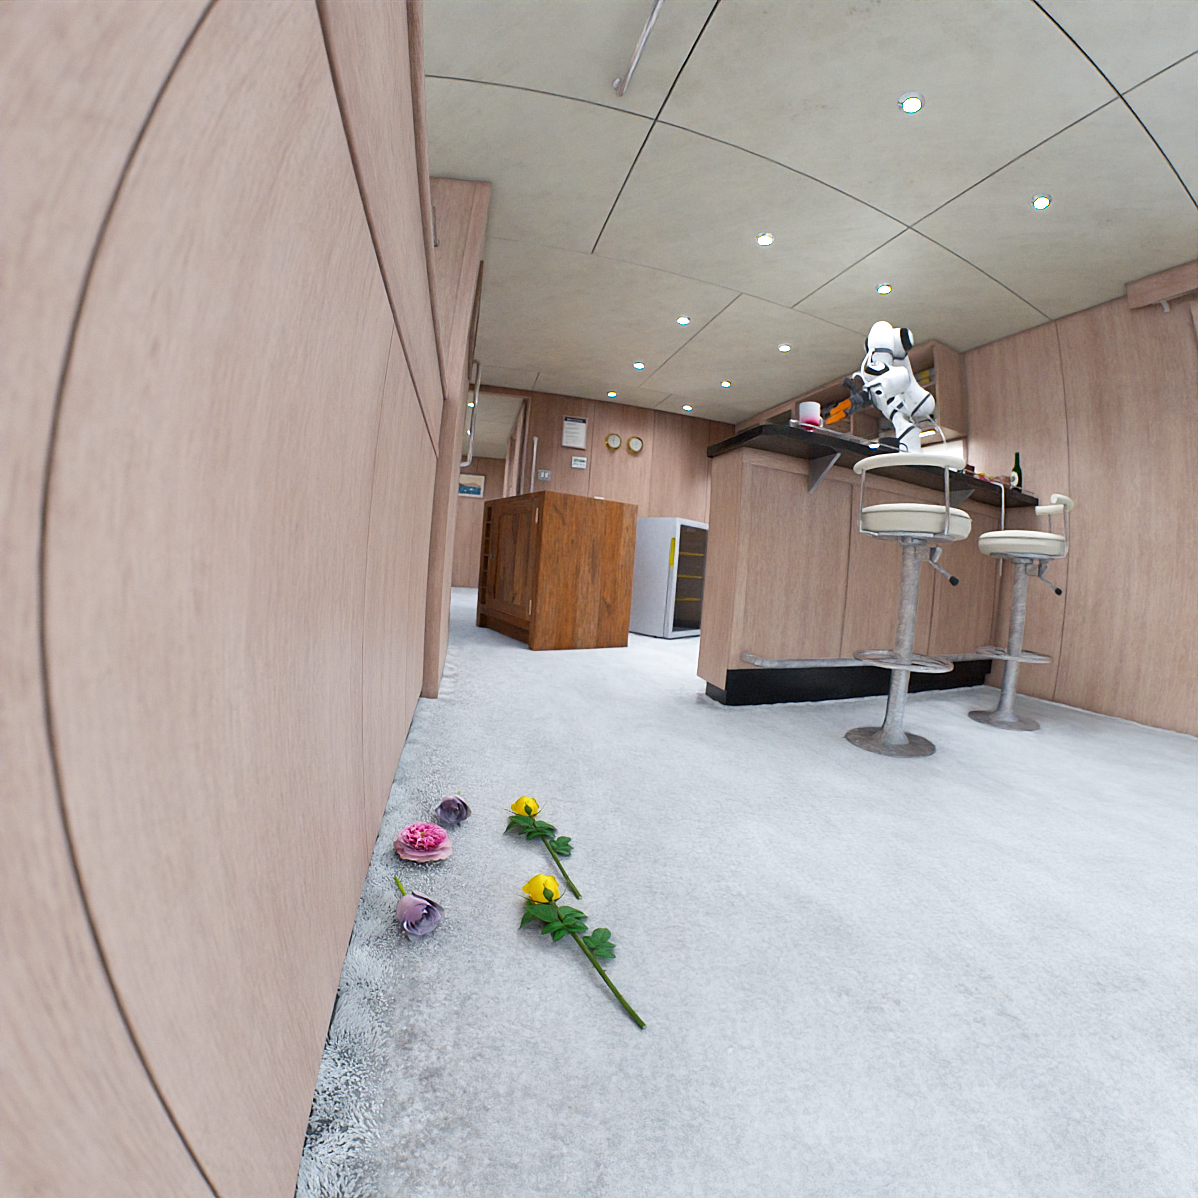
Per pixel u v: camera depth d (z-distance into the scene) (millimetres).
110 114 77
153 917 132
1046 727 1426
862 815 913
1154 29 386
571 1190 232
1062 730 1375
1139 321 1313
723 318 2515
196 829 178
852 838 822
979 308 1862
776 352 2846
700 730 1491
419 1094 309
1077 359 1647
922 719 1613
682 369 3323
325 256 292
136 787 137
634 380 3632
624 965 517
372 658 658
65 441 100
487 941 542
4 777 76
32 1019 62
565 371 3551
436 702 1555
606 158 1408
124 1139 72
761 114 1123
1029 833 747
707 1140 278
